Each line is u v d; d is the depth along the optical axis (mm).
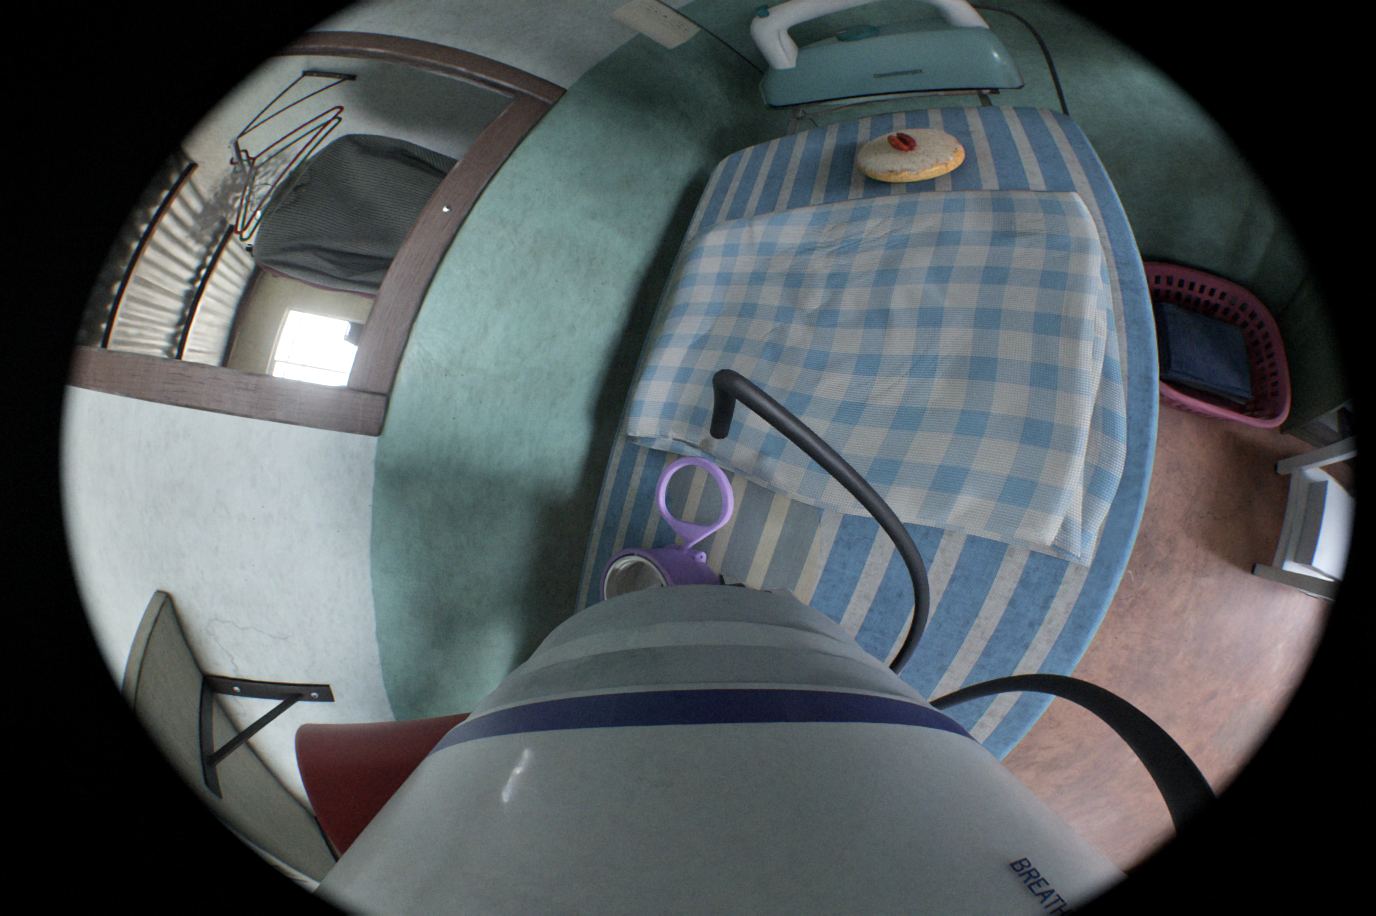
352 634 225
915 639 90
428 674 282
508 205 242
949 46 88
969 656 131
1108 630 516
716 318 252
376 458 234
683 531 231
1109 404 106
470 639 317
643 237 347
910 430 163
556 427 345
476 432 292
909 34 95
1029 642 116
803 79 201
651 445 267
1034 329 127
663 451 274
